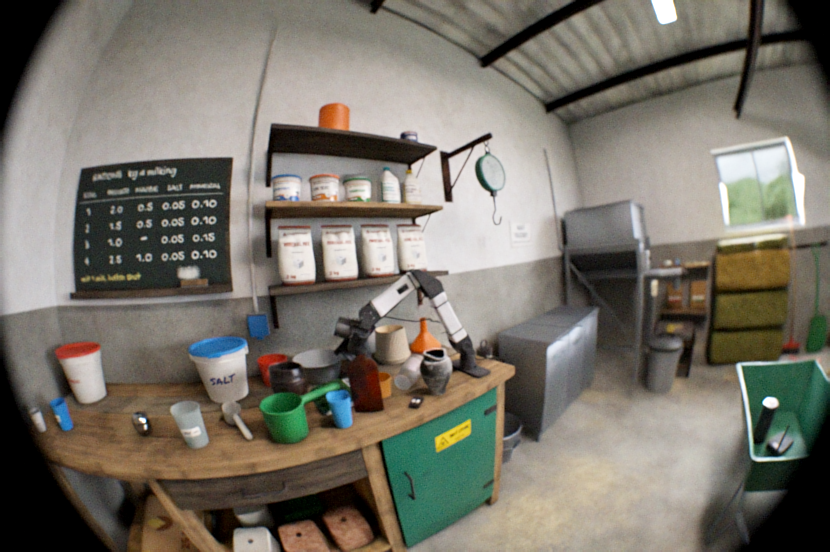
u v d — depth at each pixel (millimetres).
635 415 1257
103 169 519
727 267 1264
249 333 938
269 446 479
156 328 681
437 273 1225
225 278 891
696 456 601
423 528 653
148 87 632
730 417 656
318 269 1152
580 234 2234
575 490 839
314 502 770
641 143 2229
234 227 941
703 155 1610
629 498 621
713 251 1617
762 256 935
